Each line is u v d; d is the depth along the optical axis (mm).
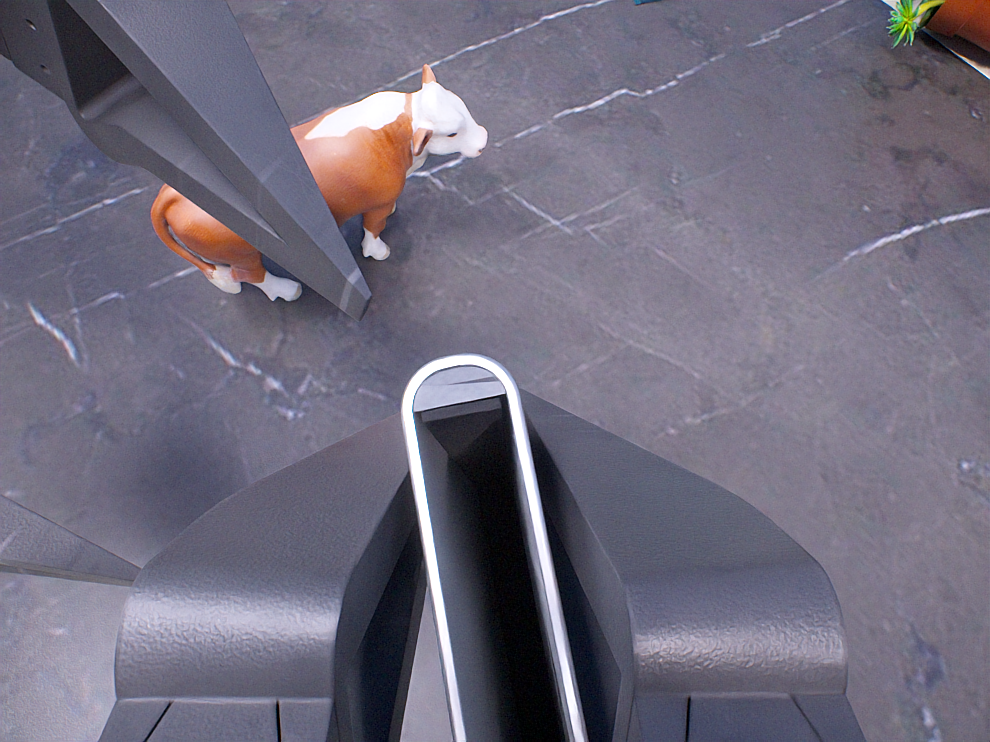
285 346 338
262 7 442
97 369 329
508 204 380
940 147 410
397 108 304
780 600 71
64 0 136
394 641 108
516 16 446
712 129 410
